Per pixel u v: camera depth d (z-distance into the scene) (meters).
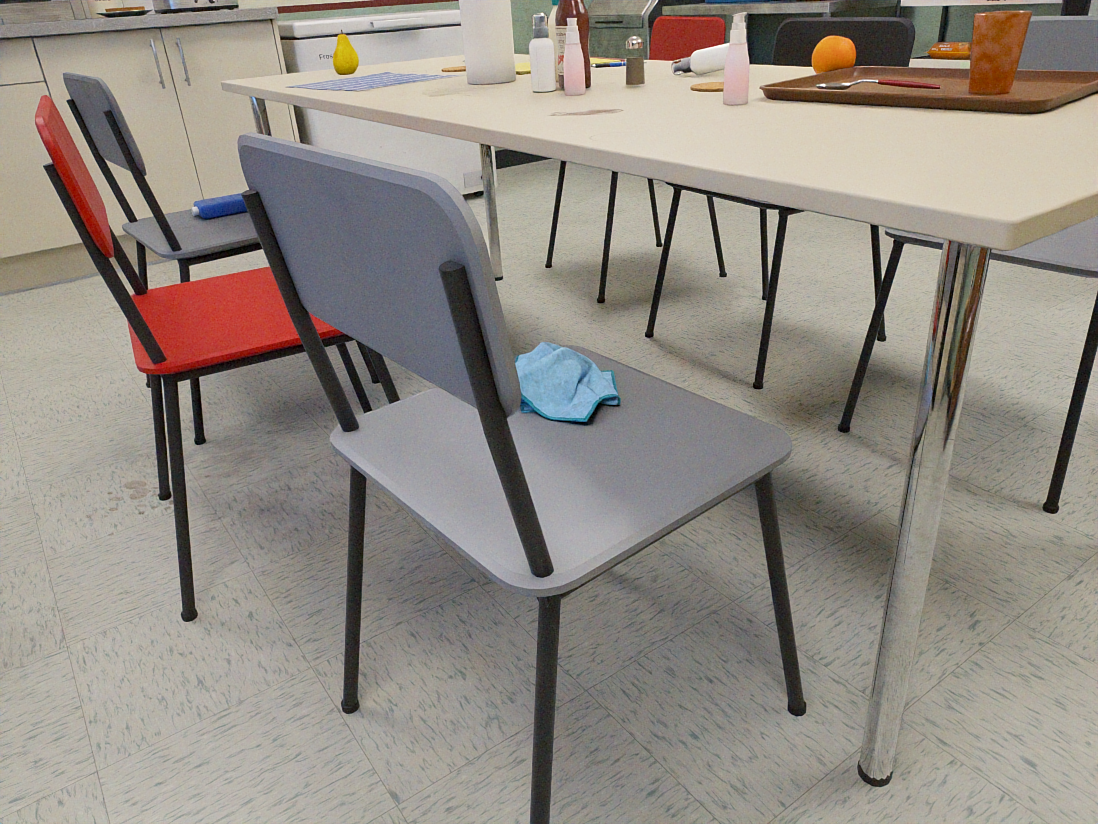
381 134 3.642
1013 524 1.485
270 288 1.517
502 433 0.639
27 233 3.002
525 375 1.014
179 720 1.187
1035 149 0.846
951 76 1.356
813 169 0.821
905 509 0.850
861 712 1.130
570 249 3.192
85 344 2.571
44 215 3.014
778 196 0.795
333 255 0.754
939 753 1.064
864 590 1.351
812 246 3.047
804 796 1.020
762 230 2.437
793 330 2.345
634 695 1.180
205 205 2.027
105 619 1.395
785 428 1.844
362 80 2.000
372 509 1.648
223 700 1.217
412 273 0.639
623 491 0.845
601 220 3.555
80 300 2.973
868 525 1.507
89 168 3.046
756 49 4.382
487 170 2.723
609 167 0.991
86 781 1.102
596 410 1.009
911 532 0.853
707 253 3.044
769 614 1.313
